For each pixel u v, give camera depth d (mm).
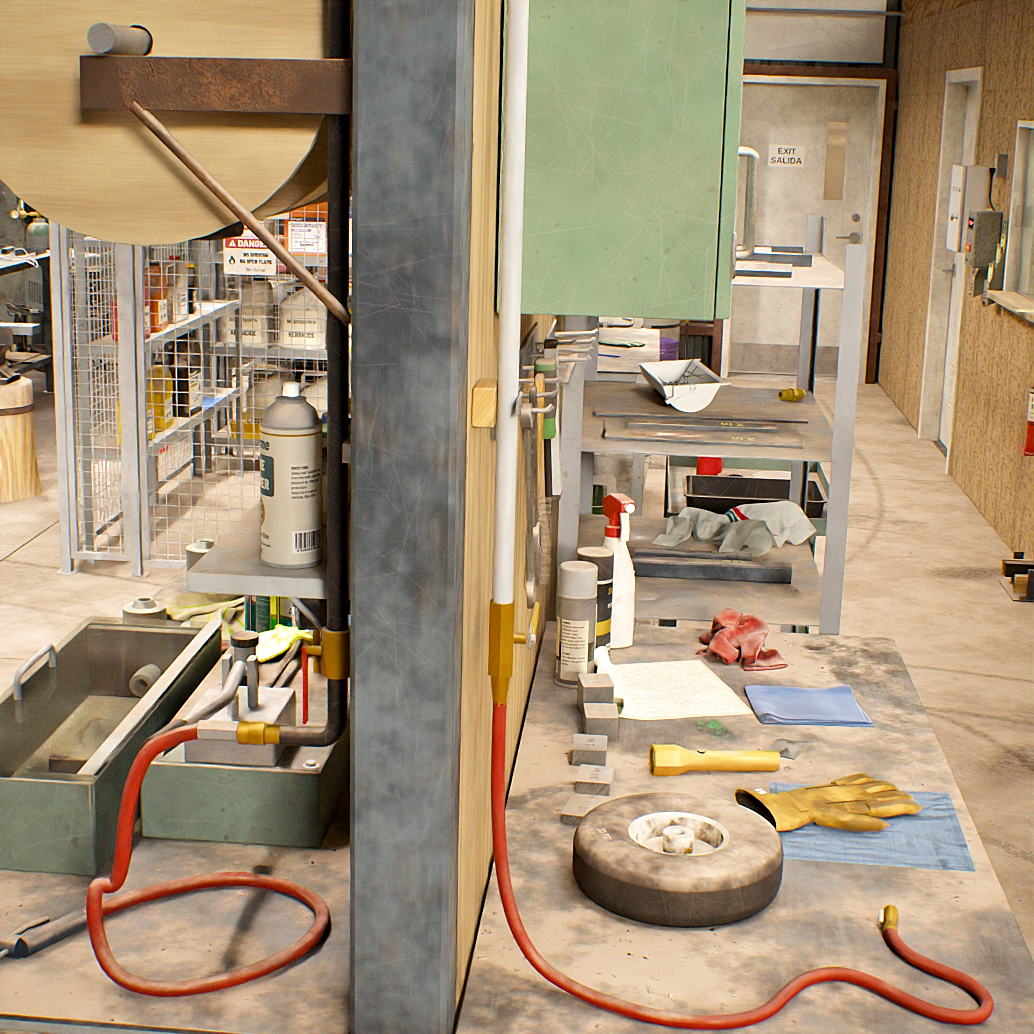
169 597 3169
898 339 10935
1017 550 7204
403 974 1705
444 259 1529
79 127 1668
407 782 1654
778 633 3141
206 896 2046
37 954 1893
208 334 8323
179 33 1638
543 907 2044
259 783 2169
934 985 1878
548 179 1838
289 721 2246
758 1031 1777
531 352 2428
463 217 1546
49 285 10454
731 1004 1830
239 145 1659
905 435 9962
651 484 8483
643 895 1983
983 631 6207
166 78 1566
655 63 1800
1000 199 7864
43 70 1657
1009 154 7697
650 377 3720
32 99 1665
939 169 9521
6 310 12206
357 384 1563
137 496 6529
